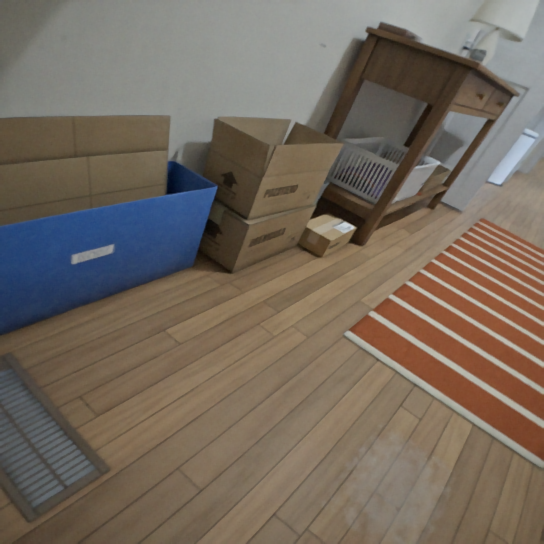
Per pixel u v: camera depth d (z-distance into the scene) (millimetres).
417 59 1093
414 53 1091
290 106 1170
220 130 913
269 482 628
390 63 1144
